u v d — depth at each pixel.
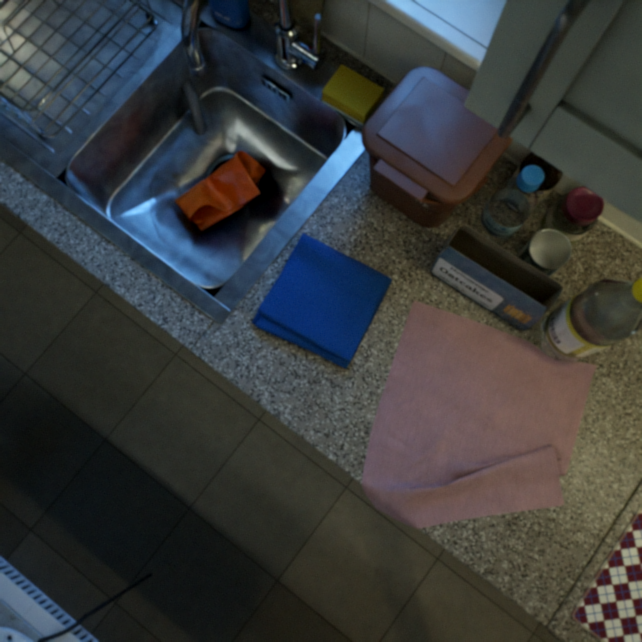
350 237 1.094
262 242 1.088
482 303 1.052
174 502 1.873
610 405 1.031
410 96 0.948
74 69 1.050
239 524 1.859
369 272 1.056
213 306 1.065
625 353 1.049
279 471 1.890
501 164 1.121
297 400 1.035
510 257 0.977
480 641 1.789
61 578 1.829
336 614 1.806
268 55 1.164
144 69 1.162
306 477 1.886
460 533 0.990
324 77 1.154
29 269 2.026
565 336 0.931
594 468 1.010
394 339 1.056
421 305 1.066
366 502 1.870
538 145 0.513
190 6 0.820
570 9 0.351
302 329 1.040
